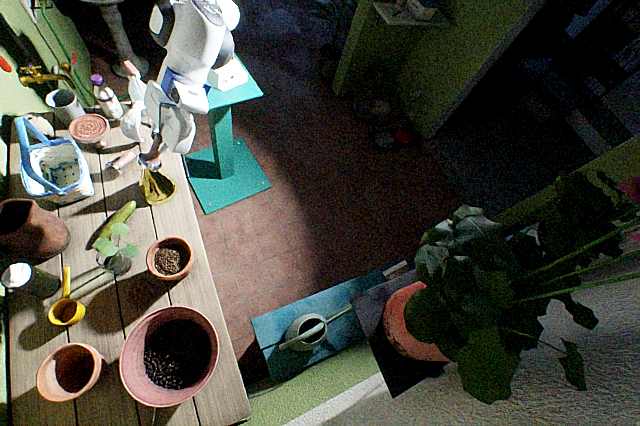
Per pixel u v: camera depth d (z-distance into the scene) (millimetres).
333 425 465
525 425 255
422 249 303
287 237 1909
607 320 381
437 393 412
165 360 734
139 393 621
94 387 678
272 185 2059
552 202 1634
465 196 2475
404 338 427
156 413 686
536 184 2811
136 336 678
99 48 2252
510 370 232
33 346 682
